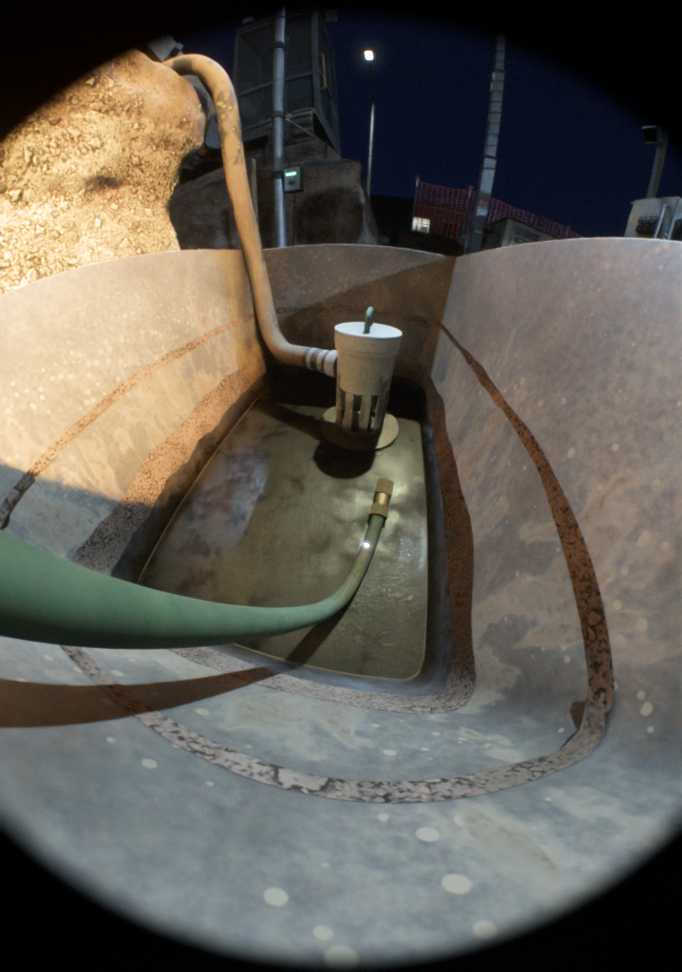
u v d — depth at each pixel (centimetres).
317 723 8.2
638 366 5.1
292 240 123.5
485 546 18.3
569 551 9.2
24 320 6.6
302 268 39.9
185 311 26.6
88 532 18.1
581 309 8.0
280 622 13.4
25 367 8.4
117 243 16.2
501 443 18.4
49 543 13.0
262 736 5.8
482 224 152.1
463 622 18.0
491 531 17.9
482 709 9.8
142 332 20.9
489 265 19.4
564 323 9.8
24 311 6.2
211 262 27.2
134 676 6.1
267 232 118.9
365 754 5.7
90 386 16.2
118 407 20.7
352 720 9.3
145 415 25.3
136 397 23.1
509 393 17.5
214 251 26.5
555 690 6.5
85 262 13.1
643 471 5.3
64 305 9.8
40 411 11.1
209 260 26.5
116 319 16.5
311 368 43.0
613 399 6.9
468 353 27.3
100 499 19.8
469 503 23.0
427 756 5.5
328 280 41.6
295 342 54.5
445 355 37.8
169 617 5.4
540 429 13.2
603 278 5.6
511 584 13.5
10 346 6.3
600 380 7.7
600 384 7.7
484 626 14.9
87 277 10.7
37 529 11.8
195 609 6.9
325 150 67.1
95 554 19.0
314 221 110.7
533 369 13.9
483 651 13.8
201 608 7.3
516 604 12.3
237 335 41.7
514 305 15.6
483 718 8.8
